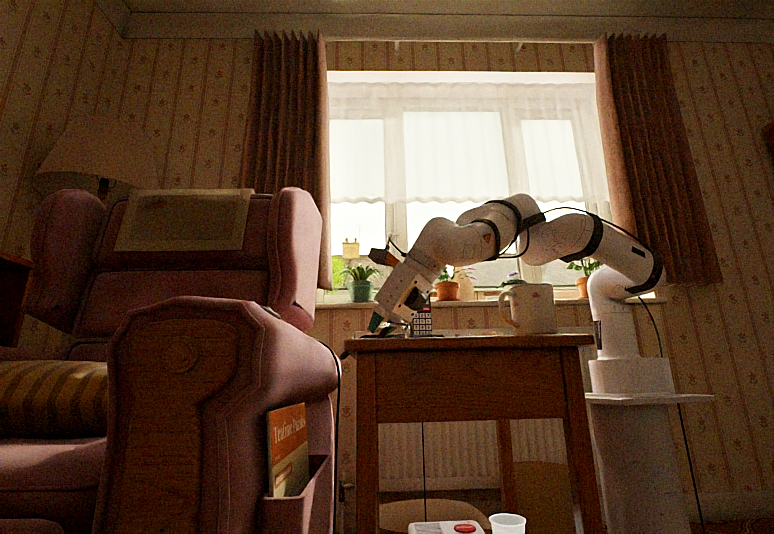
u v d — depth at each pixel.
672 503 0.727
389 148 2.174
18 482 0.380
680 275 1.689
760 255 1.826
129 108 1.948
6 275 1.195
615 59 1.924
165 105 1.957
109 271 1.031
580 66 2.090
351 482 1.525
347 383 1.625
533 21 2.096
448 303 1.696
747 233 1.854
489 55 2.093
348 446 1.560
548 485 1.220
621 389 0.800
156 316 0.370
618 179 1.795
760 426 1.620
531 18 2.082
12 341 1.143
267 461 0.414
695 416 1.624
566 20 2.096
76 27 1.745
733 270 1.802
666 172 1.821
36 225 0.924
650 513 0.726
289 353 0.442
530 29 2.120
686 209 1.759
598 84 1.953
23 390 0.531
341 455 1.551
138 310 0.366
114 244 1.021
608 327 0.857
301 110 1.845
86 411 0.526
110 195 1.745
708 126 2.010
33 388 0.534
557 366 0.674
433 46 2.098
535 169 1.942
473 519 1.295
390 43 2.096
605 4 2.017
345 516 1.481
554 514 1.205
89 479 0.390
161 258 1.022
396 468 1.489
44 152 1.570
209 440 0.343
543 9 2.039
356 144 1.974
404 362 0.669
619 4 2.019
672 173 1.792
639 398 0.730
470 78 2.109
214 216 1.049
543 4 2.012
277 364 0.388
